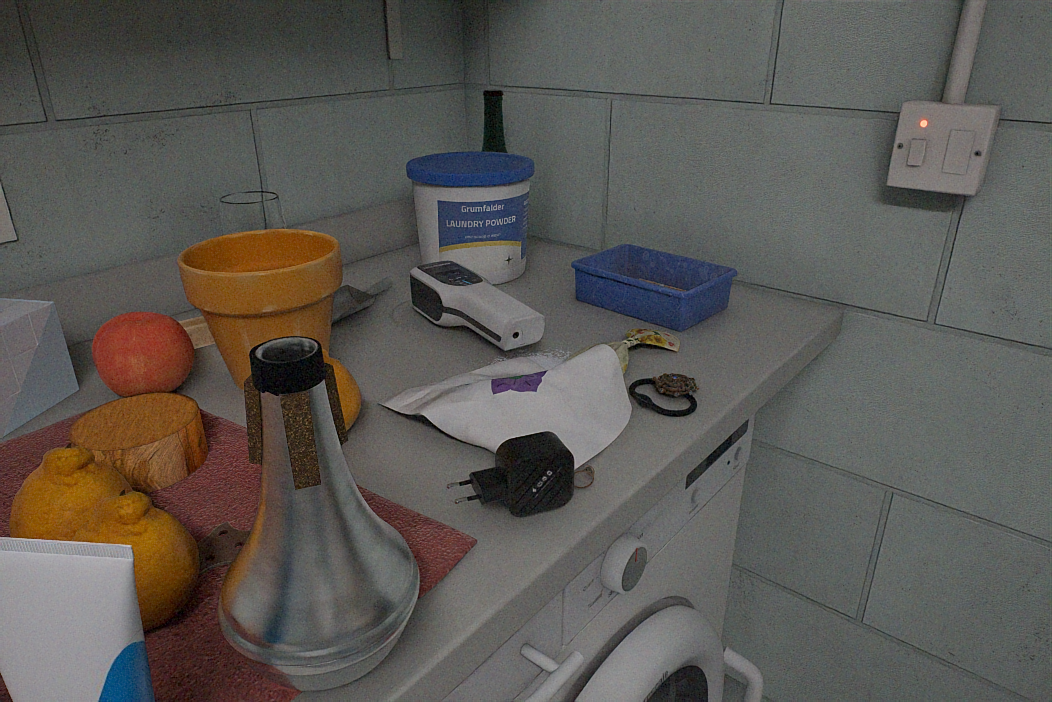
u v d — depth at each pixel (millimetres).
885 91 791
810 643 1087
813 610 1065
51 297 765
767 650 1143
